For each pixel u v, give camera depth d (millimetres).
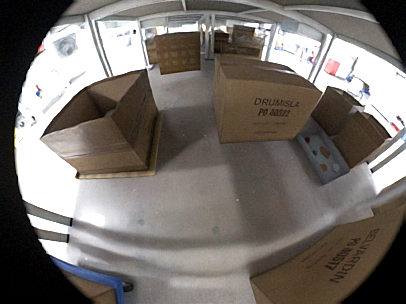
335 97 722
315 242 380
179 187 559
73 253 239
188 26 8078
